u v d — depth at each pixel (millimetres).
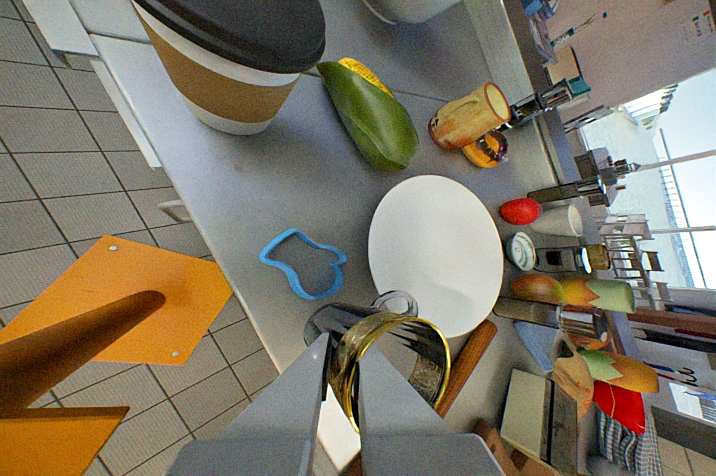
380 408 68
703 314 2521
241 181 165
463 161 357
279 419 63
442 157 324
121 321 458
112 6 139
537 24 1512
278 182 180
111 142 770
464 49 430
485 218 331
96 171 738
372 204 233
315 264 187
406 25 327
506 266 381
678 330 2725
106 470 650
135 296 634
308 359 94
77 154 720
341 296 196
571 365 425
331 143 216
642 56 2205
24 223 639
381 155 200
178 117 149
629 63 2278
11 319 602
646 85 2258
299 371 86
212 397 810
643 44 2174
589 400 424
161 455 716
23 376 240
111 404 675
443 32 391
